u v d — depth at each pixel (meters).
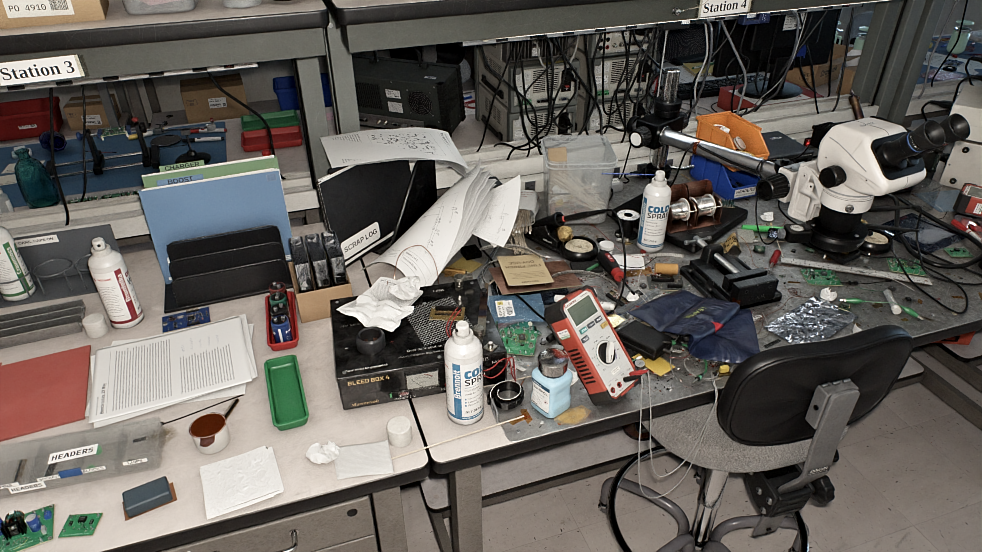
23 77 1.158
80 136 2.016
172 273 1.476
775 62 2.334
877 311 1.444
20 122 3.839
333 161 1.517
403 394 1.216
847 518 1.964
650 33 2.085
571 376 1.172
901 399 2.367
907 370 2.196
